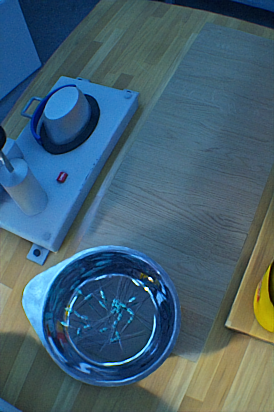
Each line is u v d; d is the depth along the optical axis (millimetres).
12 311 611
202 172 695
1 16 1557
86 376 524
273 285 489
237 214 664
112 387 566
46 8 2247
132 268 612
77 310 605
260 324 577
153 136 726
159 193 682
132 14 869
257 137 720
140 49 818
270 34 831
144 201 677
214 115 741
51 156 678
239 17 2124
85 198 684
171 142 720
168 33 836
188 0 2199
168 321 575
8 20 1610
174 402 556
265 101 752
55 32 2132
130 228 660
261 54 803
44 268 638
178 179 691
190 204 673
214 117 739
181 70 787
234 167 697
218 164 700
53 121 637
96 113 702
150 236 654
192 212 667
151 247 647
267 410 546
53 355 532
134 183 691
